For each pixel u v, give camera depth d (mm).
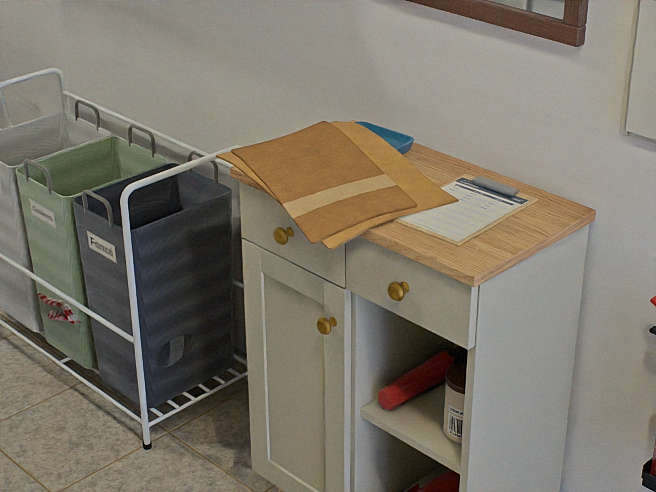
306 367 2347
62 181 3052
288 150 2314
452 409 2184
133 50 3015
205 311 2903
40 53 3358
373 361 2288
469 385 2038
